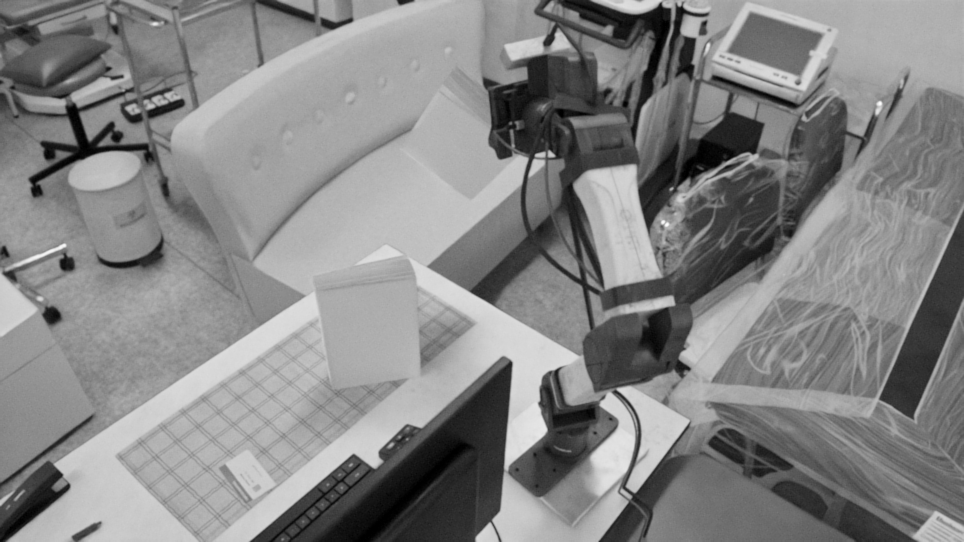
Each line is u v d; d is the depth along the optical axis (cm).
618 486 110.0
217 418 117.2
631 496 108.7
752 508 114.7
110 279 263.0
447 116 108.5
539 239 289.6
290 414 118.5
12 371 183.6
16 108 363.2
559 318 255.1
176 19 228.4
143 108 276.7
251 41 431.9
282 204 213.6
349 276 110.9
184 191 308.1
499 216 234.8
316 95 222.3
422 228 219.0
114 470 108.6
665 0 233.1
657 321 79.6
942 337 146.6
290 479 109.1
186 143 184.0
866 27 292.8
